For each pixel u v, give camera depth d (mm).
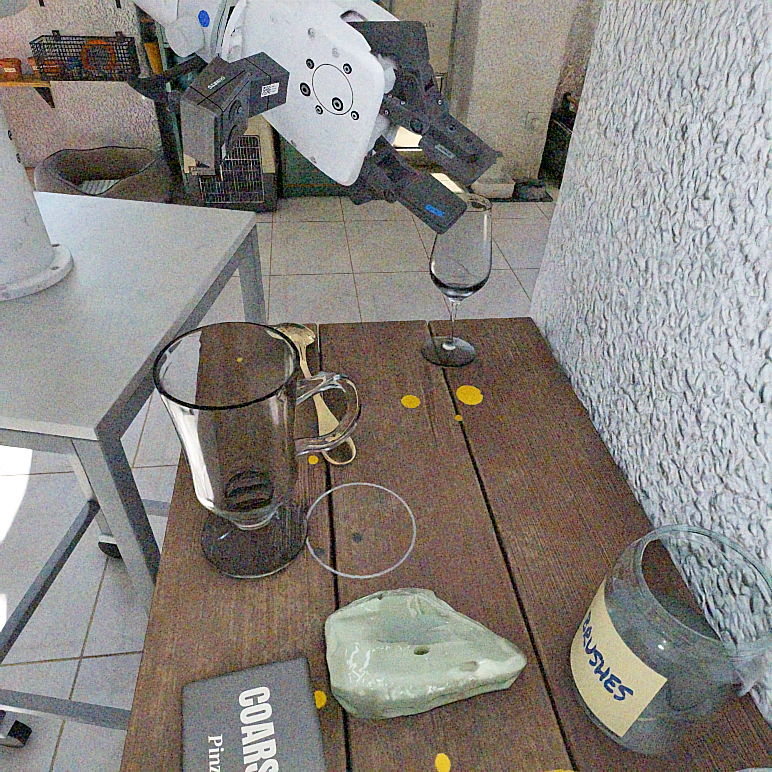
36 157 3089
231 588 371
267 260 2411
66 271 615
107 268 631
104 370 497
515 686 331
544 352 582
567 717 320
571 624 361
